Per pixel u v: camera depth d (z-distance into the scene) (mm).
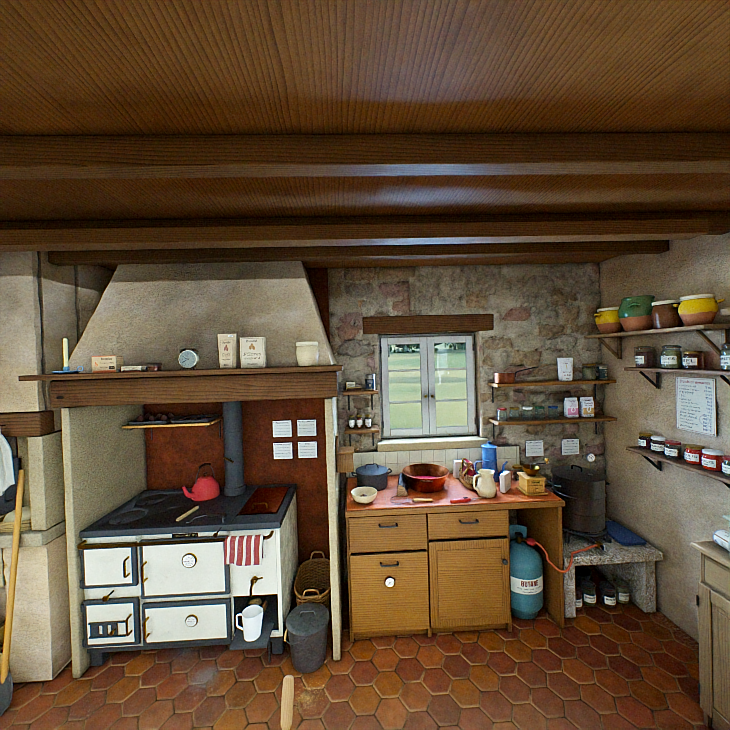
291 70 878
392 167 1159
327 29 771
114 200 1541
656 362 2399
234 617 2147
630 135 1168
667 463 2144
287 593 2320
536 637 2237
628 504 2694
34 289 2015
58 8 708
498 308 2895
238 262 2304
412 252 2201
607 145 1165
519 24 774
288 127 1093
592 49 844
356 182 1449
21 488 1990
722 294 1968
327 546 2825
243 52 822
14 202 1530
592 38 814
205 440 2774
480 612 2252
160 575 2082
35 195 1474
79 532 2070
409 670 2031
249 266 2302
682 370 2025
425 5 725
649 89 980
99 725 1775
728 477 1829
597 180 1496
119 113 1009
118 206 1600
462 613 2248
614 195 1646
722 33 812
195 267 2288
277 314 2200
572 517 2504
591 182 1512
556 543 2323
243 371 1890
